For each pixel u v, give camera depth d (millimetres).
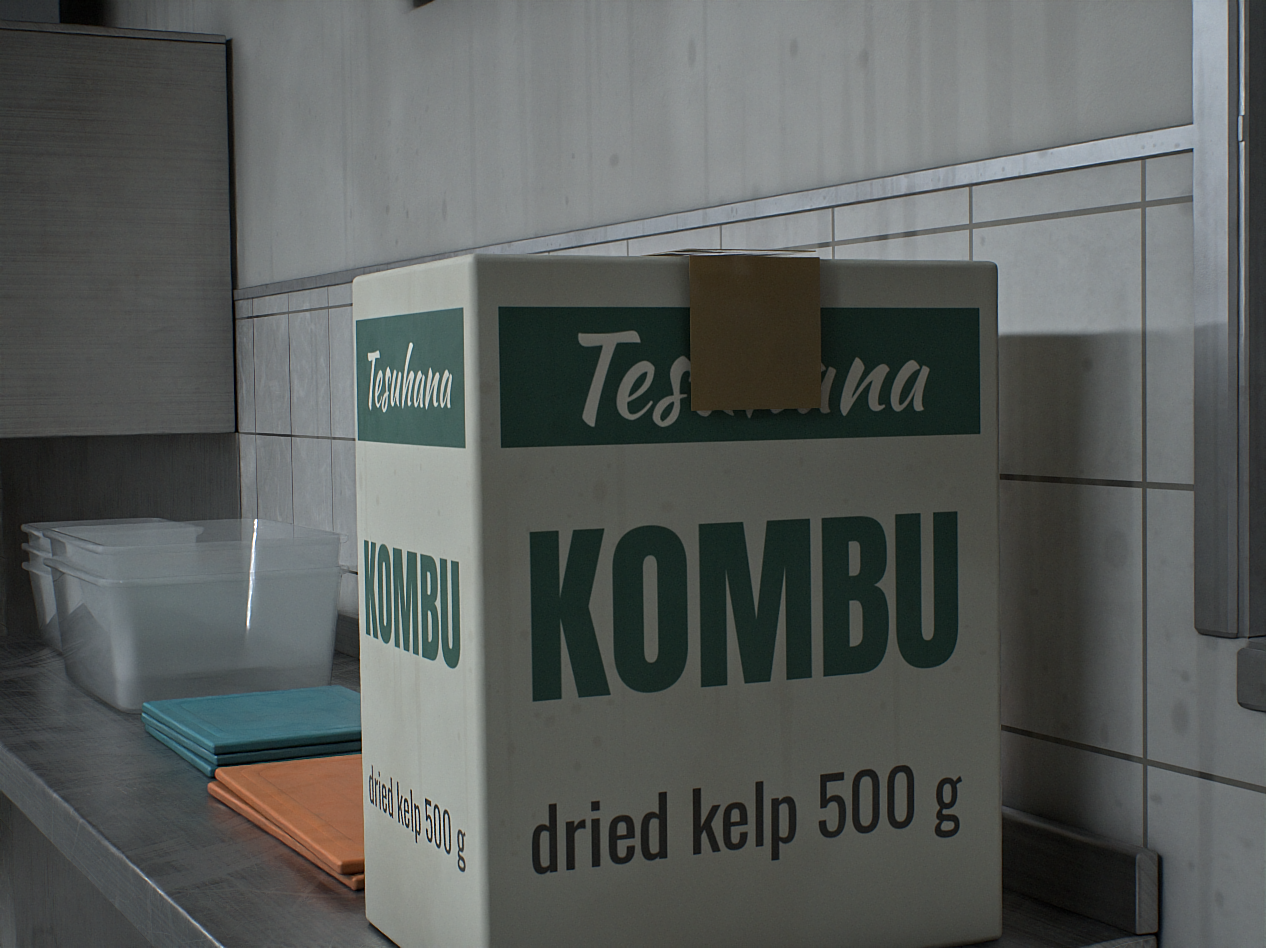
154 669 1389
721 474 636
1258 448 655
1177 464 683
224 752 999
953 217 793
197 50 1690
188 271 1693
